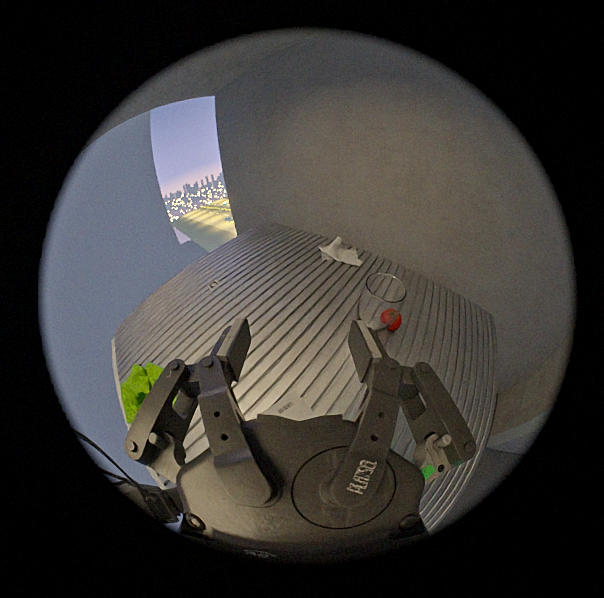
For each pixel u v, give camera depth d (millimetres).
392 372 65
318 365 352
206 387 53
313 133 716
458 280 722
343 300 484
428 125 326
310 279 554
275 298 499
